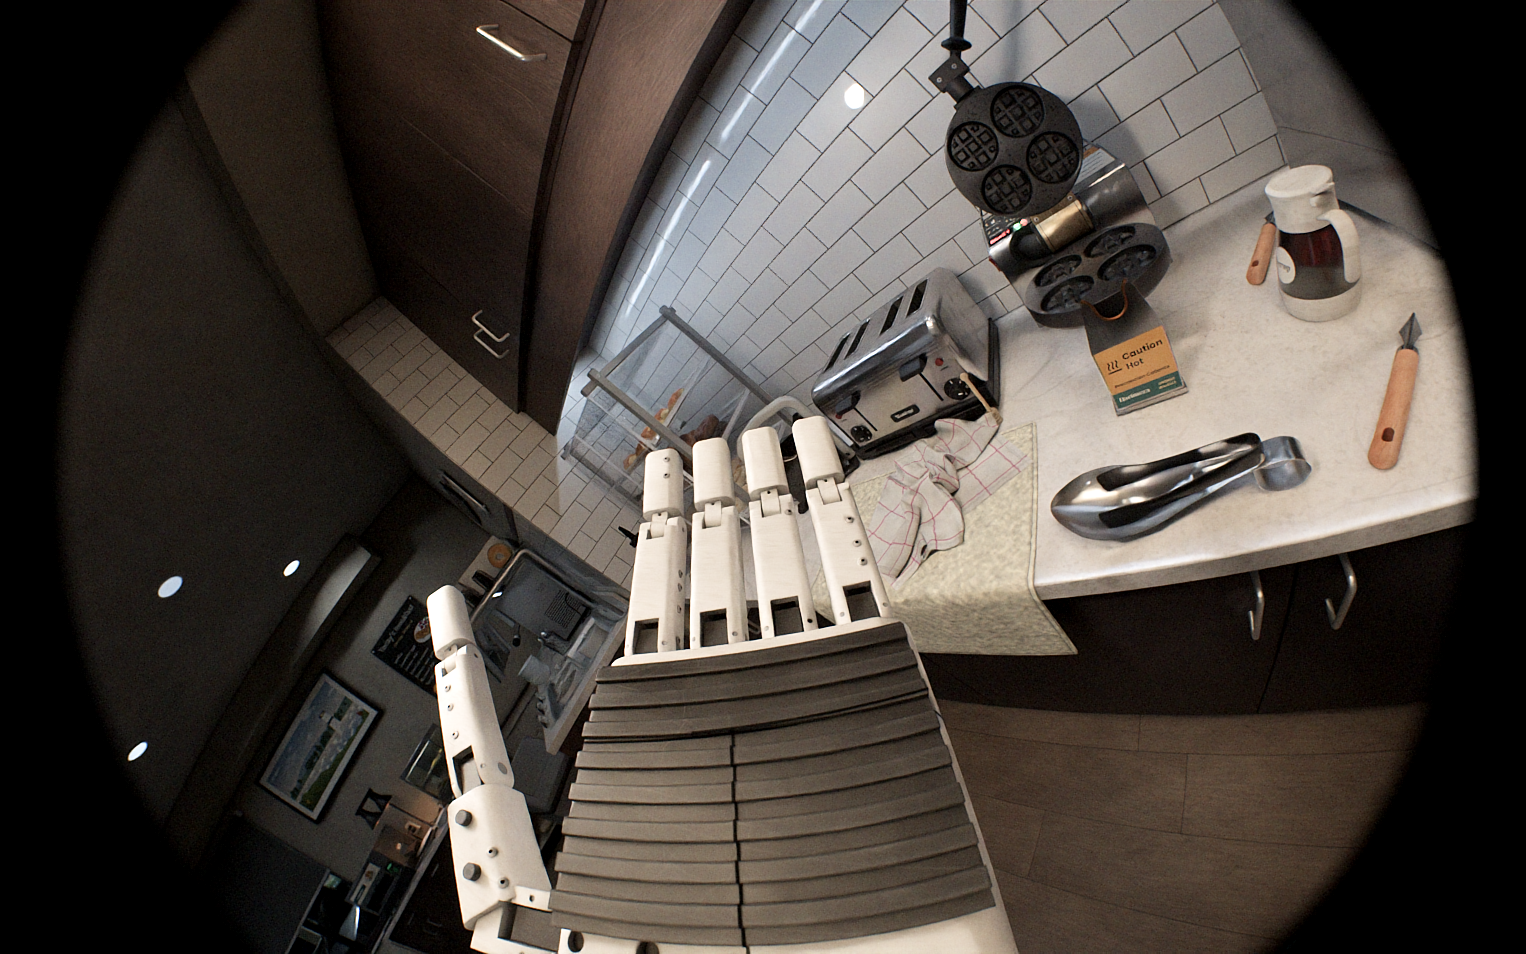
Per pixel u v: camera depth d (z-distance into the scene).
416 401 1.047
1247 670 0.315
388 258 0.809
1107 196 0.376
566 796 1.390
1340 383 0.152
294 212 0.516
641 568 0.119
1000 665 0.638
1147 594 0.319
